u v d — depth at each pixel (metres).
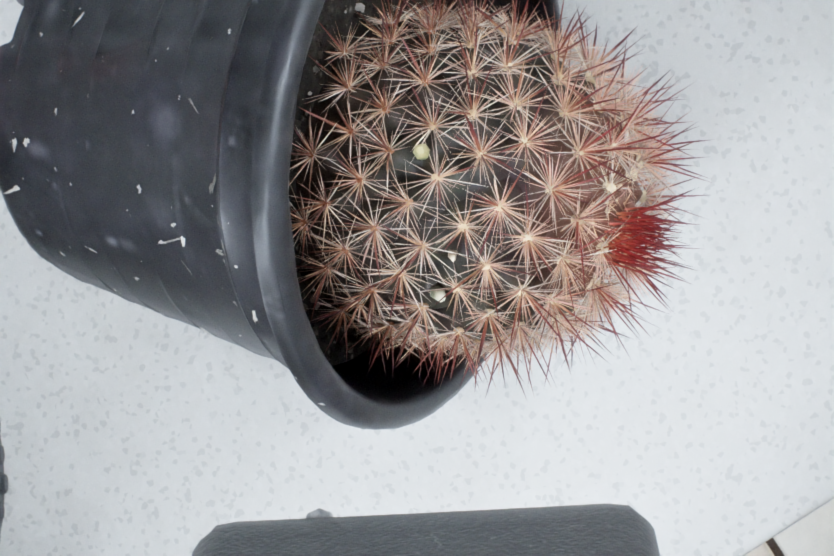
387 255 0.391
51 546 0.496
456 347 0.400
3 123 0.416
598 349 0.461
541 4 0.446
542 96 0.393
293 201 0.402
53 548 0.496
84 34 0.403
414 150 0.379
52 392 0.494
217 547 0.145
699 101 0.453
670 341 0.457
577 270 0.387
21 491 0.497
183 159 0.385
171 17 0.391
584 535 0.143
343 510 0.477
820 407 0.449
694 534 0.457
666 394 0.458
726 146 0.452
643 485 0.460
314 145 0.393
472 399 0.469
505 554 0.141
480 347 0.391
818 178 0.448
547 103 0.392
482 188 0.386
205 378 0.485
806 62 0.447
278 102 0.364
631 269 0.396
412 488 0.473
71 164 0.405
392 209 0.391
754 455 0.453
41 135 0.409
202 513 0.486
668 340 0.457
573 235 0.392
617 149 0.382
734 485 0.454
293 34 0.365
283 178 0.367
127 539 0.491
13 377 0.497
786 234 0.450
